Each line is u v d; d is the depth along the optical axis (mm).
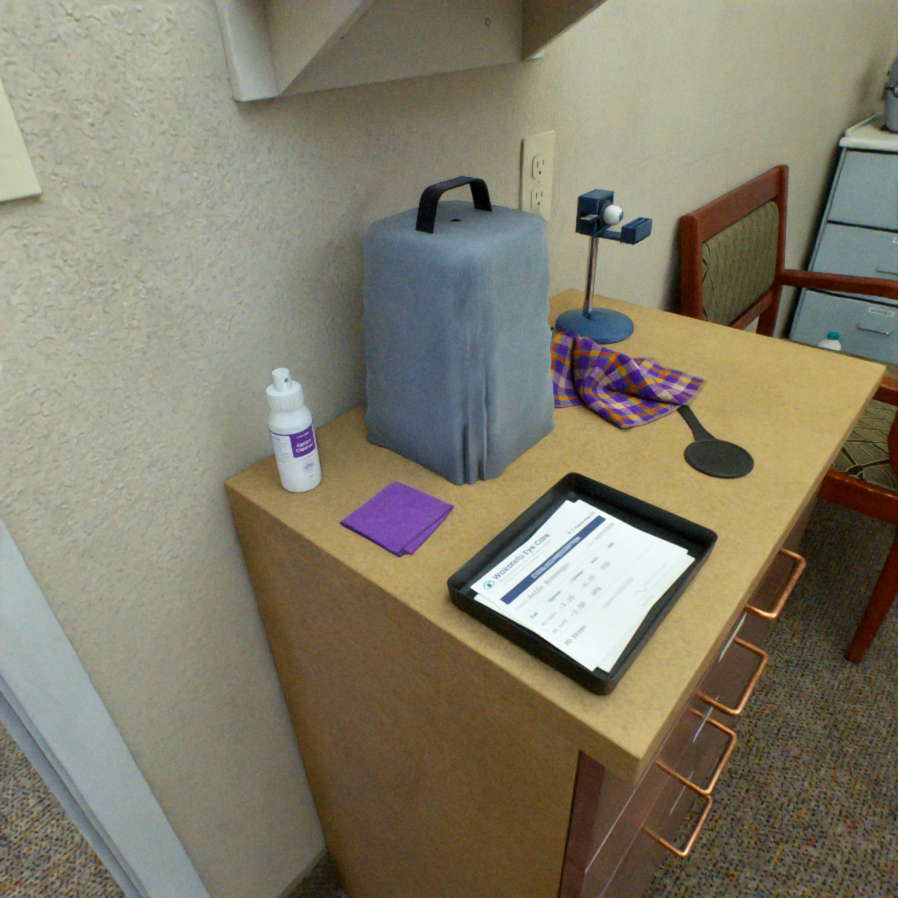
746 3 1151
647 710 405
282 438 563
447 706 516
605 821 482
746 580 491
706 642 445
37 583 512
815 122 1721
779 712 1333
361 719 660
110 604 584
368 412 644
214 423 601
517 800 509
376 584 502
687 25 1017
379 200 660
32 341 460
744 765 1244
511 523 520
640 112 1000
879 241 1960
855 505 1263
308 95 558
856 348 2134
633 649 416
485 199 571
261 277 585
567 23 681
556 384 721
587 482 568
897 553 1247
